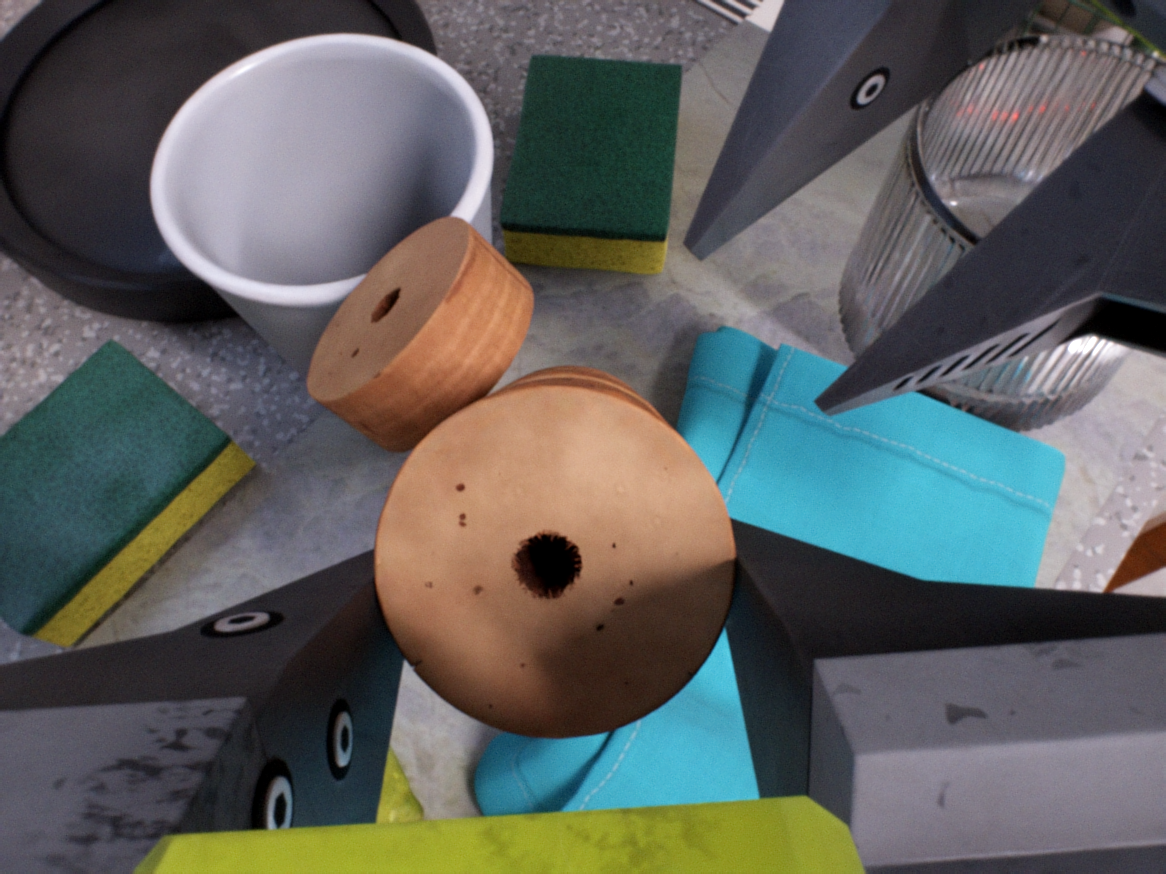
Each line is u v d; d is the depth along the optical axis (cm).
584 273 30.7
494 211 32.1
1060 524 26.7
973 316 12.6
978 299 12.5
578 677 10.6
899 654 6.8
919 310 13.1
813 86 13.9
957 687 6.3
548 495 10.3
